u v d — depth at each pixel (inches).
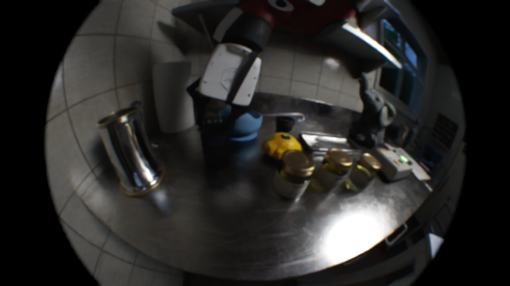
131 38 5.53
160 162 7.77
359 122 16.27
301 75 20.45
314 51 17.75
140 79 9.53
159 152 9.42
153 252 2.92
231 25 5.85
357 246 3.69
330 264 3.26
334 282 7.79
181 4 9.65
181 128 13.37
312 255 3.87
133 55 7.02
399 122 24.19
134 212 4.22
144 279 5.03
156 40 9.46
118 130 3.81
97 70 3.32
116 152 3.95
